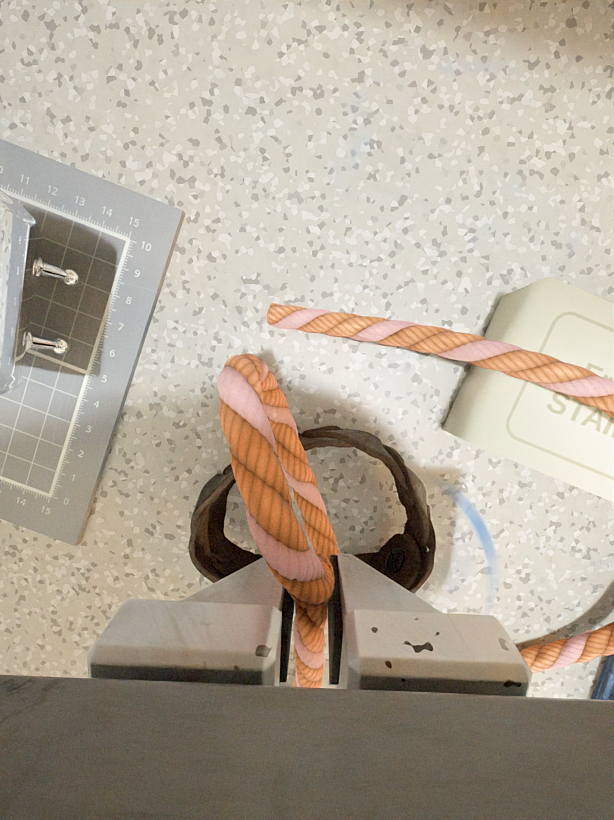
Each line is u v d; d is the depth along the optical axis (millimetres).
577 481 105
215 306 128
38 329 127
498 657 51
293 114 121
